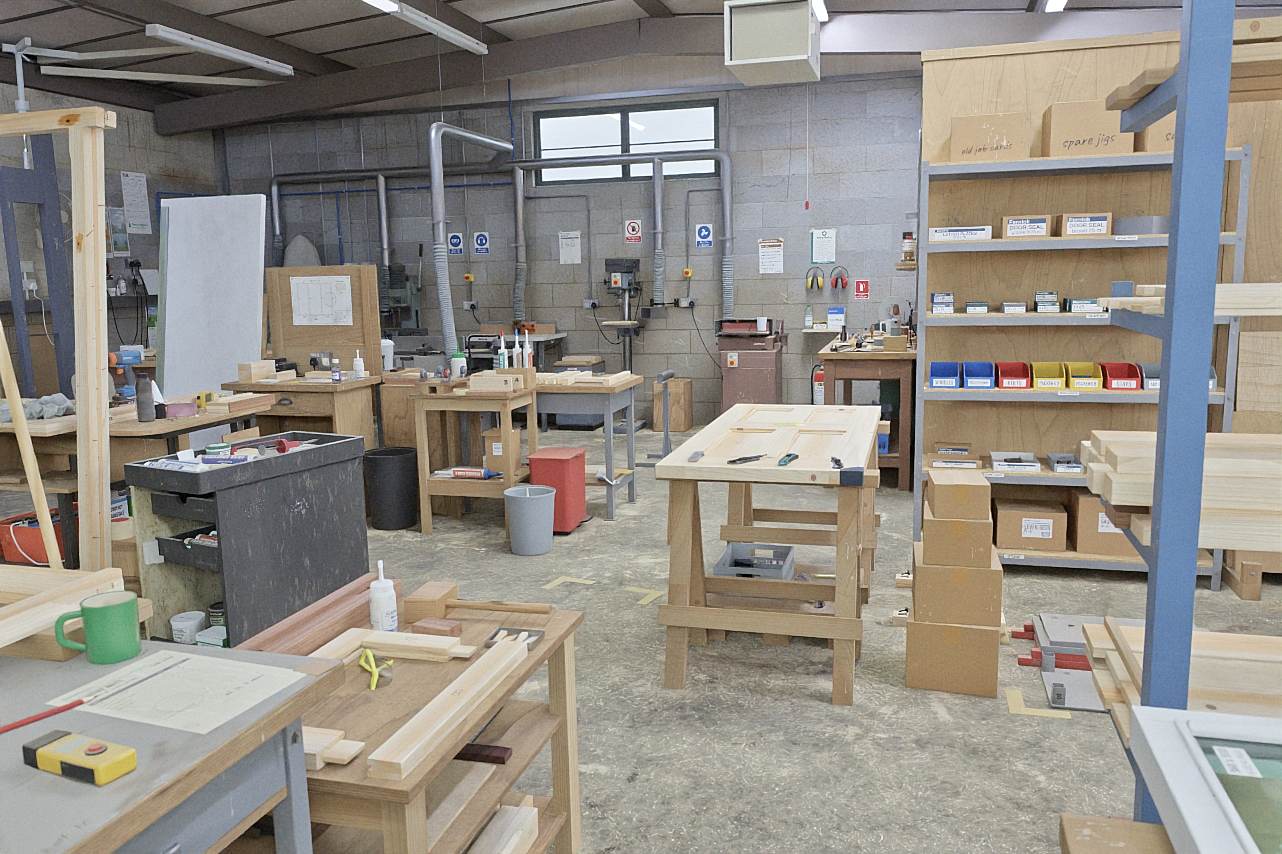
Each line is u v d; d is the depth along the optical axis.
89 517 3.707
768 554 4.970
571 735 2.392
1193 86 1.489
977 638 3.259
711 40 7.724
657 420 8.809
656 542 5.237
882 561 4.808
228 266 6.167
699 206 8.821
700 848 2.460
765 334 8.303
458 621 2.350
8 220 7.328
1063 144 4.198
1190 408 1.560
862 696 3.306
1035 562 4.459
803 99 8.429
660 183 8.717
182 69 8.894
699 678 3.483
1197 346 1.543
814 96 8.400
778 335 8.563
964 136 4.310
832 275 8.594
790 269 8.686
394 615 2.275
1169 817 1.108
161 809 1.169
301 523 3.573
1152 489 1.718
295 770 1.504
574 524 5.434
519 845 2.191
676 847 2.466
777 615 3.298
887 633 3.867
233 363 6.144
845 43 7.454
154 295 9.245
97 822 1.090
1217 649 2.011
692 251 8.903
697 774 2.821
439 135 7.426
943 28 7.250
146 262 9.271
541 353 8.833
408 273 9.722
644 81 8.780
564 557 5.001
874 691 3.343
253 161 10.005
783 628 3.288
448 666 2.081
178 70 8.915
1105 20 6.953
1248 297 1.604
